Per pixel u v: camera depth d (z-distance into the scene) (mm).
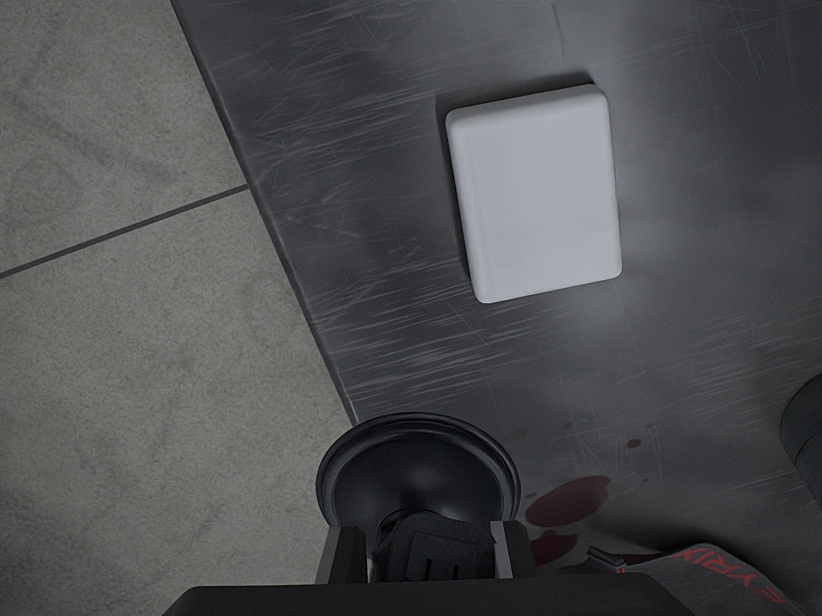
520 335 396
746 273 393
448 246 374
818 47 350
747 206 379
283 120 345
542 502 437
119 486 1534
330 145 351
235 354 1442
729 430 430
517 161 345
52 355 1413
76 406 1458
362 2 328
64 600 1636
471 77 344
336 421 1514
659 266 387
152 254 1356
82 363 1425
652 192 372
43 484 1519
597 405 416
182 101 1260
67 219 1319
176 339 1421
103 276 1363
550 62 345
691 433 428
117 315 1394
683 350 407
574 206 355
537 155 344
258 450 1526
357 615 198
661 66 349
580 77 348
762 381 419
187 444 1508
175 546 1601
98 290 1373
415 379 401
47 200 1303
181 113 1267
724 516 454
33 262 1343
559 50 343
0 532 1556
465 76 344
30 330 1391
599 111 339
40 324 1388
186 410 1479
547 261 364
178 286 1382
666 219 378
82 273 1358
